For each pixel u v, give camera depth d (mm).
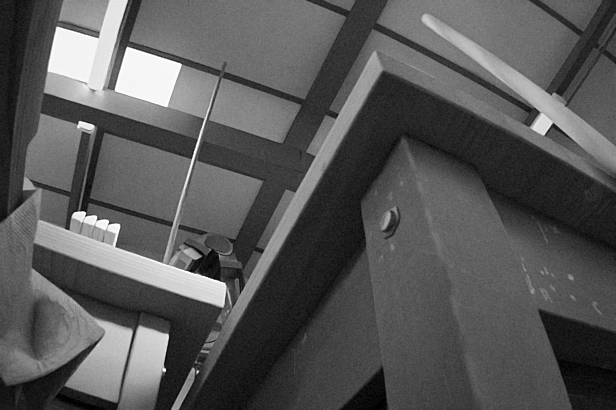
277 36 3262
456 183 339
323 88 3481
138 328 566
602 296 347
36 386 284
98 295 574
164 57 3266
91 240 567
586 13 3021
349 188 395
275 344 514
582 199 405
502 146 373
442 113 356
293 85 3502
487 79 3401
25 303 291
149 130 3063
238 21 3170
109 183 3884
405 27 3235
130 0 2773
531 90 564
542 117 3225
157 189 3963
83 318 290
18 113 195
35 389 283
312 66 3421
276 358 530
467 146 373
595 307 328
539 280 319
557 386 220
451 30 837
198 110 3559
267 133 3730
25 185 624
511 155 378
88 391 483
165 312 590
